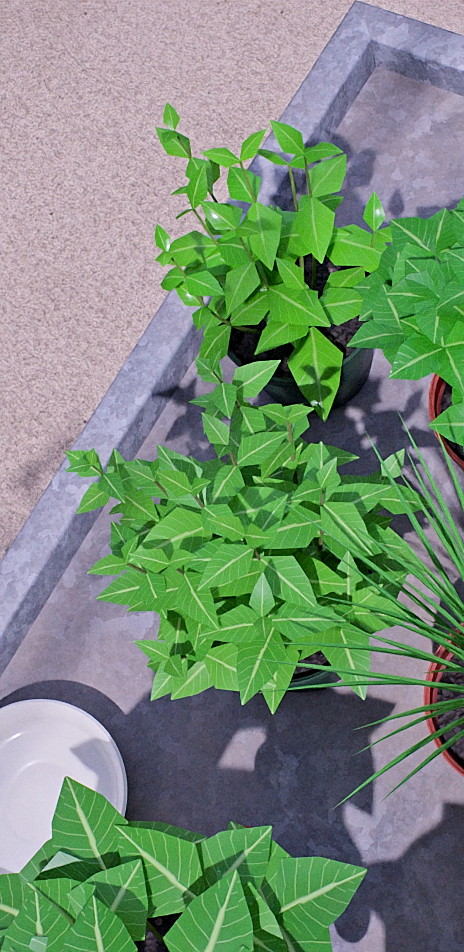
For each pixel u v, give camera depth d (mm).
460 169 1010
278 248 845
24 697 929
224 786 882
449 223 754
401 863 844
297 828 864
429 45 1015
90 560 955
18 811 894
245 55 1979
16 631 929
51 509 938
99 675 924
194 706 904
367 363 935
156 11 2040
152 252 1888
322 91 1018
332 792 868
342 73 1021
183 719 903
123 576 772
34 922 671
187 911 643
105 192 1938
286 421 737
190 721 901
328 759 875
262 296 849
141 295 1867
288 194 1017
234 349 911
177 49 2006
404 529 920
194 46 2002
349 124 1043
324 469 686
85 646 934
